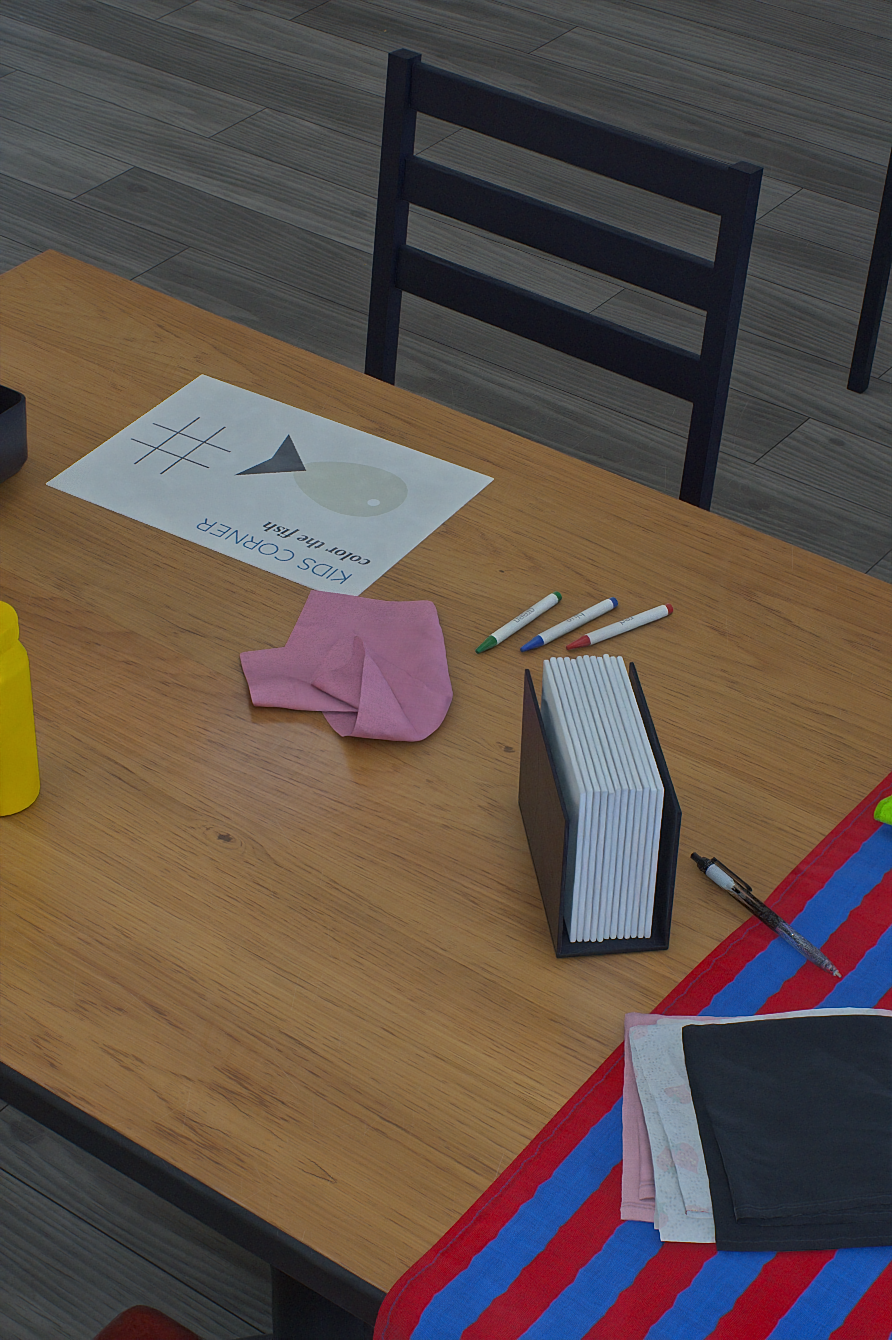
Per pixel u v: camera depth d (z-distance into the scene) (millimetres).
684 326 3759
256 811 1704
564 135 2349
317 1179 1451
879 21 4658
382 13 4637
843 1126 1467
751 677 1832
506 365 3659
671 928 1623
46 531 1959
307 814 1702
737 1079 1495
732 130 4285
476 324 3750
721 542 1967
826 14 4678
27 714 1662
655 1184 1433
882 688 1826
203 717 1782
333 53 4494
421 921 1622
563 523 1983
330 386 2137
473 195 2437
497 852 1676
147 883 1645
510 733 1775
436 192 2462
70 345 2181
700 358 2344
